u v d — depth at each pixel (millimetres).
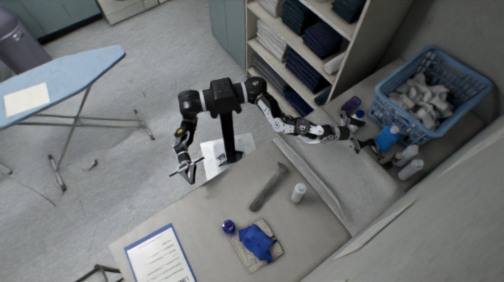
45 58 2821
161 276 1236
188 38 3170
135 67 2983
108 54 1905
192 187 2367
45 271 2085
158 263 1260
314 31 1863
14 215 2278
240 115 2689
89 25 3289
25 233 2212
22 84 1793
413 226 504
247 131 2608
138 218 2254
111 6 3107
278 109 1299
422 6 1549
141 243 1300
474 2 1350
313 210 1364
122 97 2805
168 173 2427
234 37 2650
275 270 1245
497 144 670
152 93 2822
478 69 1484
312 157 1470
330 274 721
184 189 2360
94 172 2440
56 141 2585
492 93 1490
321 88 2210
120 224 2234
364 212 1332
